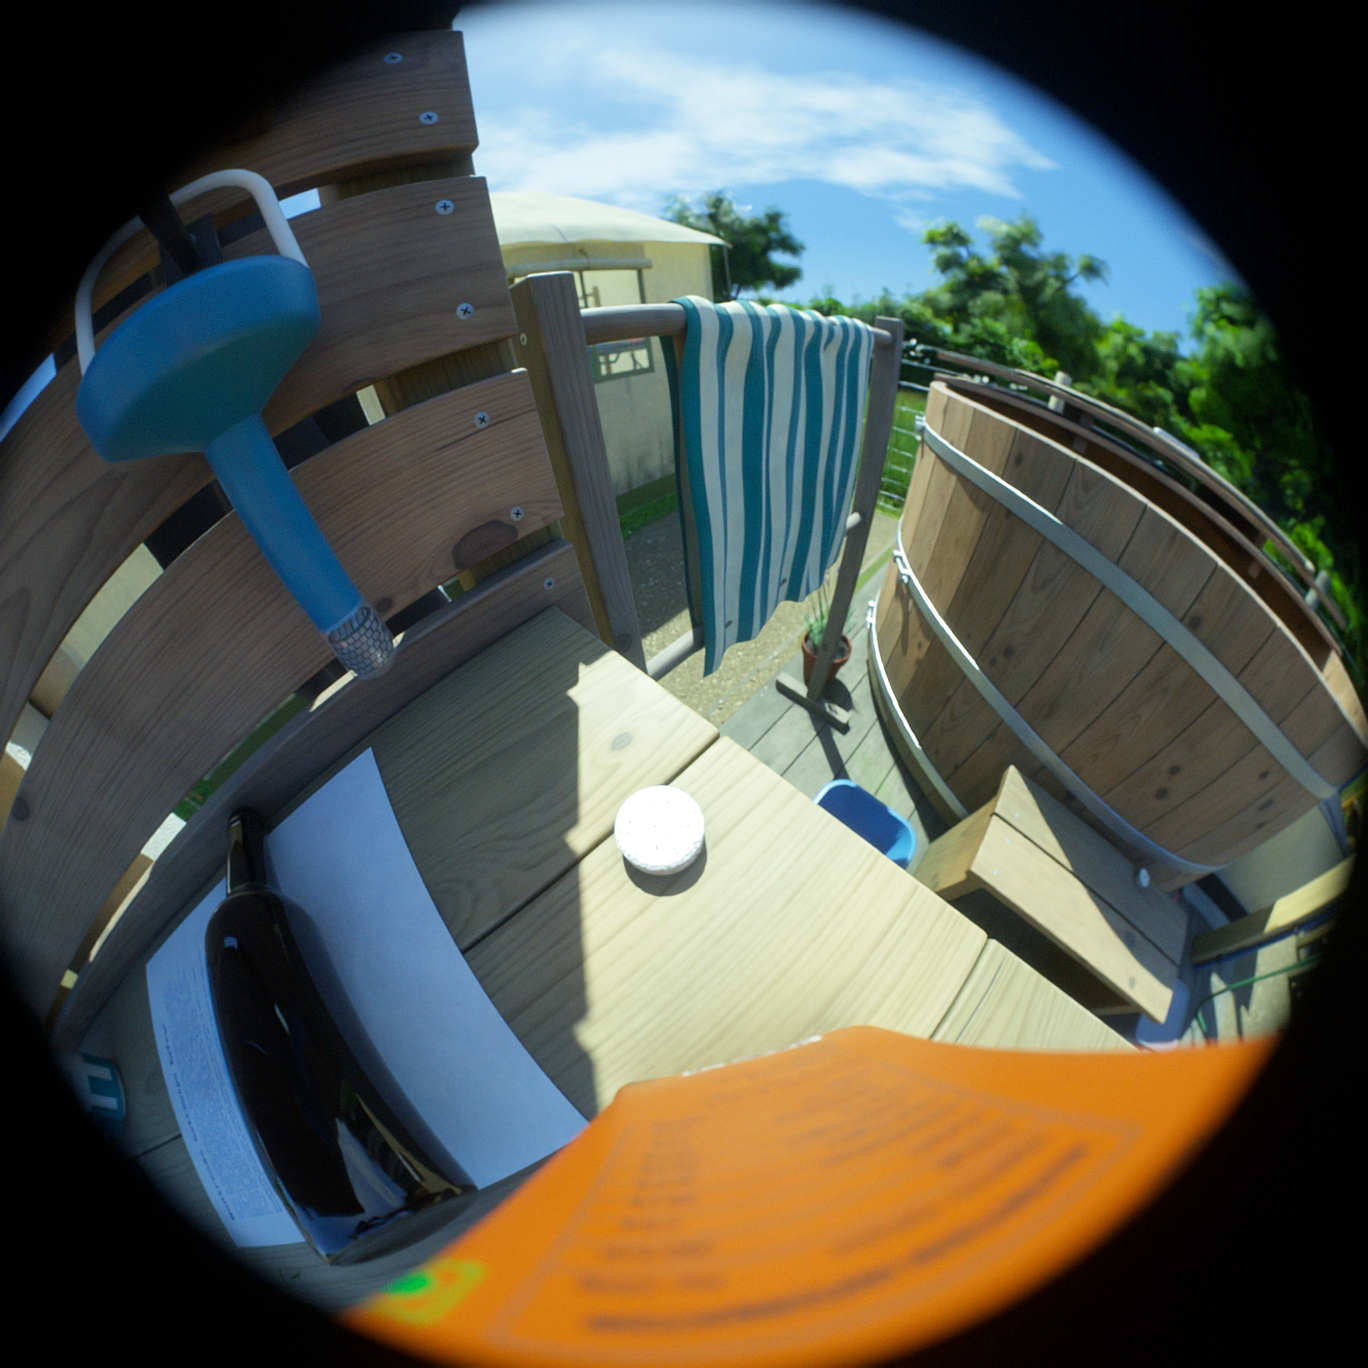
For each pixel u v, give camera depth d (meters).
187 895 0.113
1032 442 0.371
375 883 0.131
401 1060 0.083
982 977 0.085
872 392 0.502
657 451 2.127
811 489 0.453
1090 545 0.334
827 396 0.391
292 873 0.131
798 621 1.484
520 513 0.194
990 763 0.670
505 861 0.138
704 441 0.297
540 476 0.189
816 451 0.411
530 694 0.193
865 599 1.533
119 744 0.069
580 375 0.195
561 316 0.161
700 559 0.385
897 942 0.102
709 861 0.132
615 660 0.202
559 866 0.136
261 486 0.067
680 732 0.169
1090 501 0.309
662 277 1.355
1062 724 0.474
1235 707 0.148
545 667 0.204
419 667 0.199
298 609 0.132
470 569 0.211
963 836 0.664
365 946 0.112
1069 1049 0.052
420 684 0.205
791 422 0.359
